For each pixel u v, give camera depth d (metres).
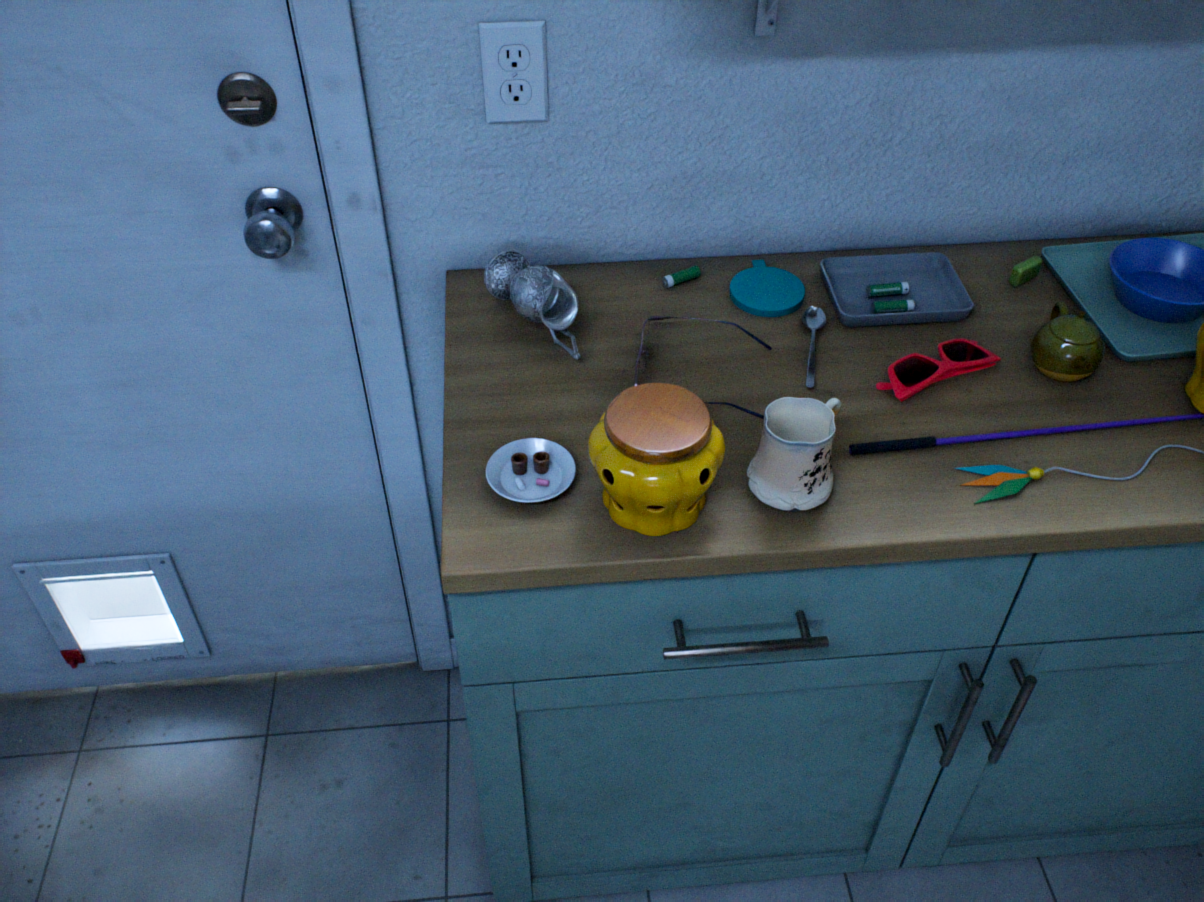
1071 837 1.567
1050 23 1.213
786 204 1.343
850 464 1.115
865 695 1.267
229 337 1.408
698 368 1.224
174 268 1.329
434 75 1.188
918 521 1.059
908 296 1.317
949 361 1.200
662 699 1.219
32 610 1.744
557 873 1.514
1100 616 1.183
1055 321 1.192
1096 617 1.184
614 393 1.193
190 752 1.823
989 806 1.492
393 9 1.135
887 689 1.262
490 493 1.084
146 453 1.534
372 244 1.314
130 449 1.526
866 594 1.117
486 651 1.125
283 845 1.708
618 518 1.047
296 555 1.712
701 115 1.250
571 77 1.203
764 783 1.391
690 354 1.241
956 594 1.131
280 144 1.229
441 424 1.545
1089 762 1.429
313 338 1.421
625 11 1.158
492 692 1.178
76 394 1.450
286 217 1.283
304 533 1.679
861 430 1.152
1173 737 1.402
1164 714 1.359
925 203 1.361
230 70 1.166
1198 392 1.162
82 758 1.816
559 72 1.198
